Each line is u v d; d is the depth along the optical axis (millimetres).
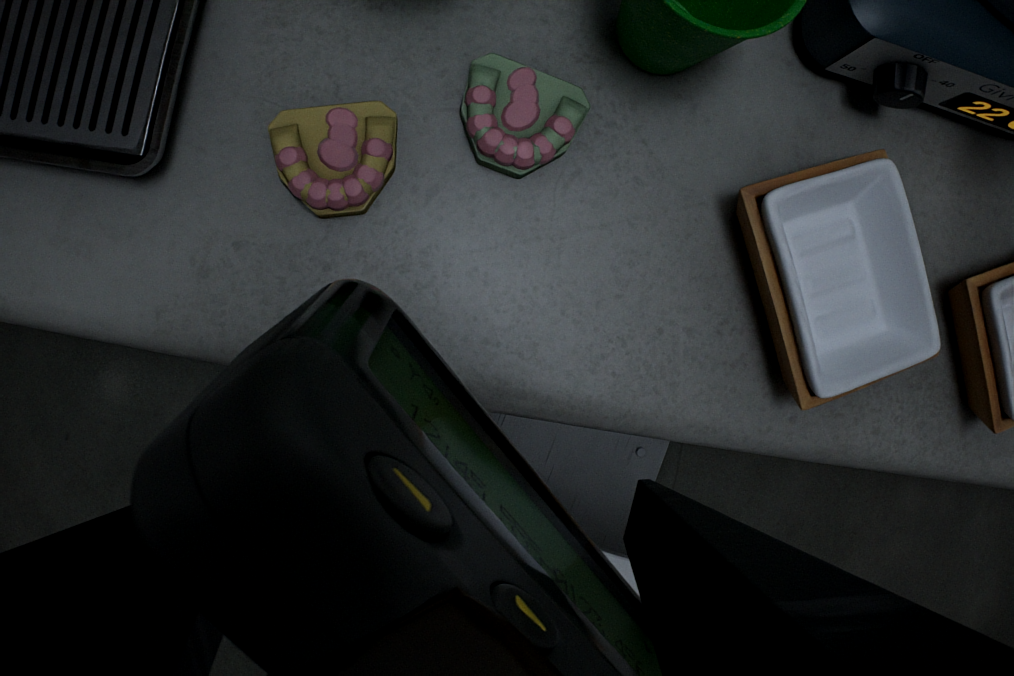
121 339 365
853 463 404
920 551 1358
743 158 385
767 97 385
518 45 372
